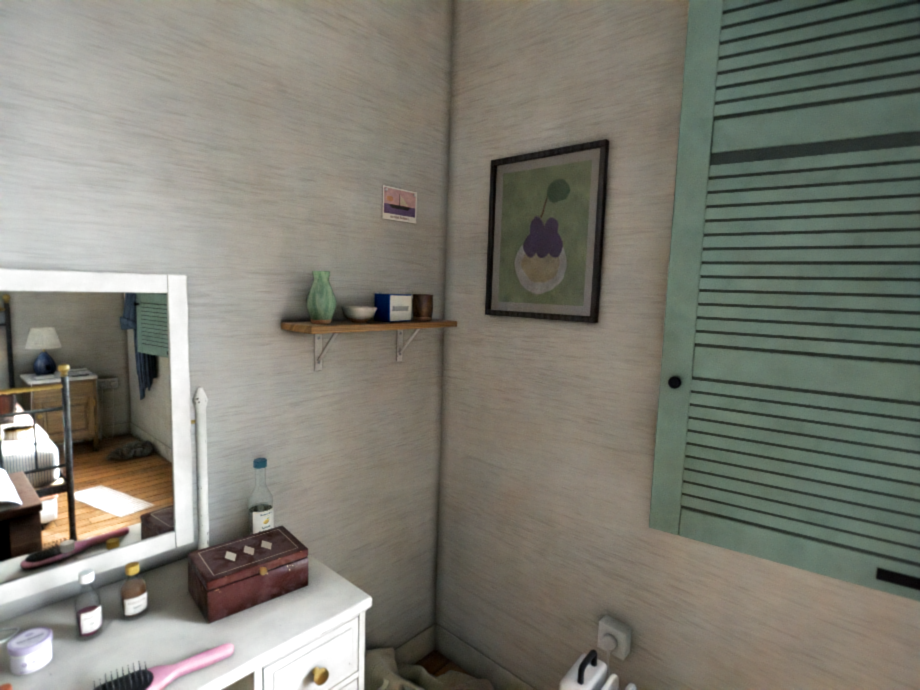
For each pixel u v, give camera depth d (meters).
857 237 0.992
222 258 1.284
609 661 1.523
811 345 1.045
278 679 1.000
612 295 1.447
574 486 1.568
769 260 1.074
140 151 1.130
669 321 1.192
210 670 0.916
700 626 1.337
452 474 1.923
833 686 1.147
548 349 1.602
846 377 1.016
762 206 1.075
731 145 1.096
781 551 1.101
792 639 1.196
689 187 1.147
